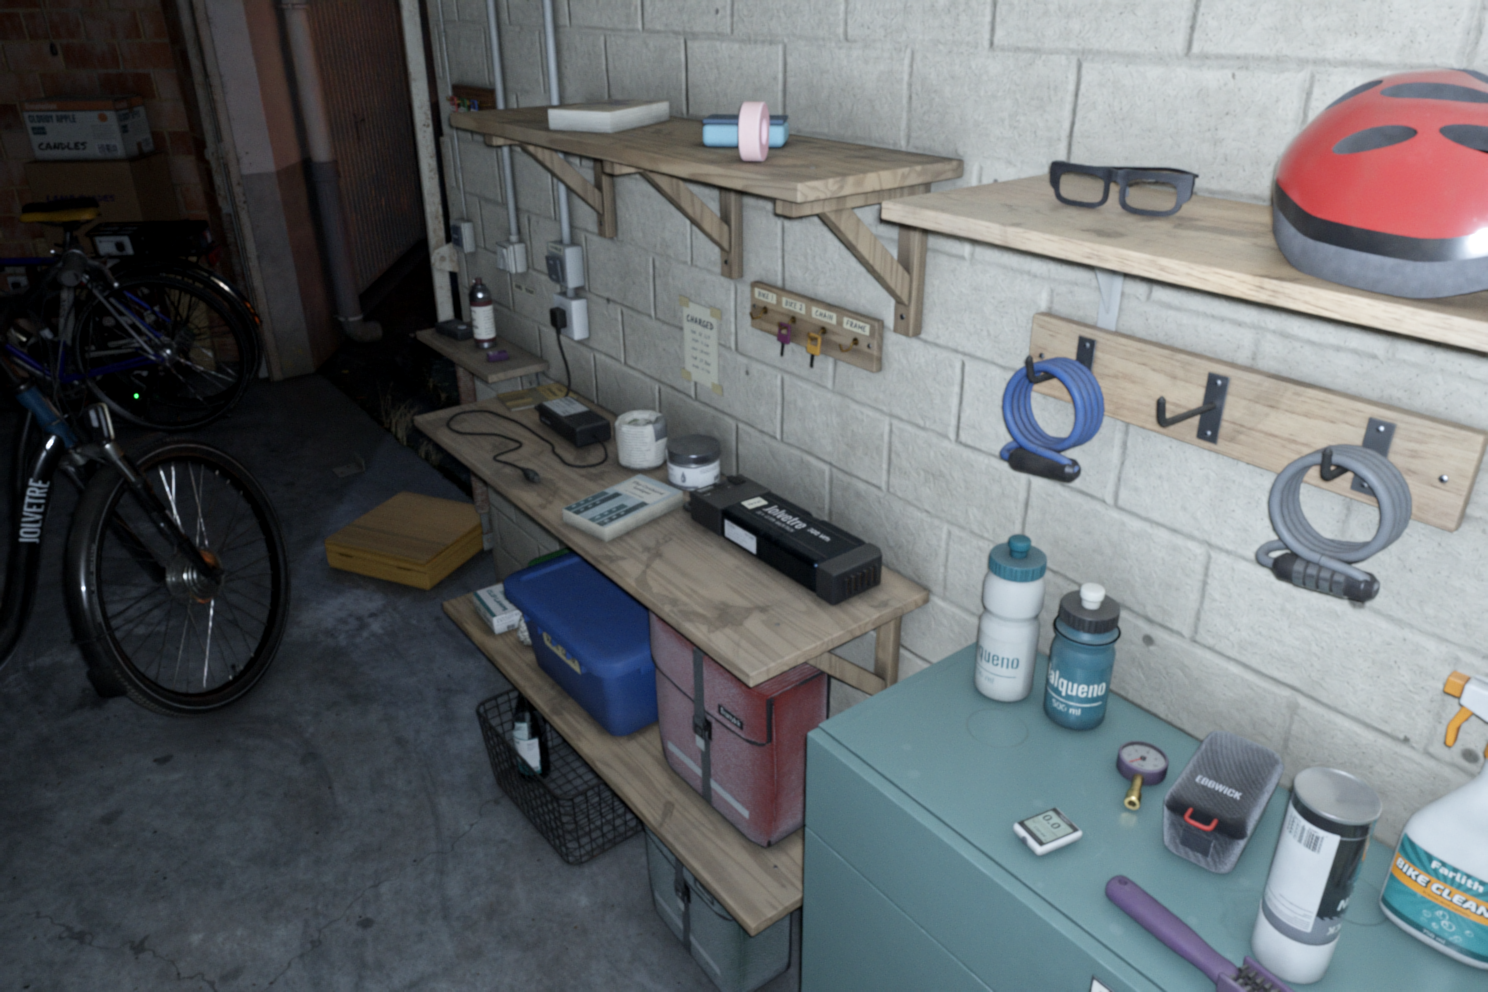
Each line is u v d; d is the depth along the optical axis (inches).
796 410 66.45
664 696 71.44
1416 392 37.16
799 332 63.09
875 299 57.96
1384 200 27.62
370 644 116.92
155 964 78.64
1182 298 43.33
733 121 53.92
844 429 63.14
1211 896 40.26
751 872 64.98
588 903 83.60
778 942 74.71
